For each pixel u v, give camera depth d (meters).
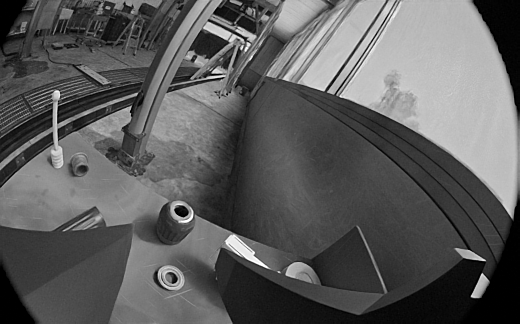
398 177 0.341
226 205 1.519
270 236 0.757
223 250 0.060
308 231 0.565
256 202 1.118
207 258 0.201
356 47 0.870
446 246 0.131
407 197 0.289
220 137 2.758
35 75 0.755
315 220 0.567
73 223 0.097
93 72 1.757
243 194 1.438
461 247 0.092
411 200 0.274
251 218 1.049
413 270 0.176
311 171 0.758
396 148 0.382
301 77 2.092
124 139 1.138
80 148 0.183
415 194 0.269
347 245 0.250
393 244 0.263
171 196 1.325
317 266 0.278
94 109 1.219
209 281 0.173
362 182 0.460
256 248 0.263
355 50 0.871
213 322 0.127
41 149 0.604
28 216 0.059
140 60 3.660
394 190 0.337
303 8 3.455
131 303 0.096
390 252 0.258
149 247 0.164
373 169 0.441
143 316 0.092
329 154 0.696
